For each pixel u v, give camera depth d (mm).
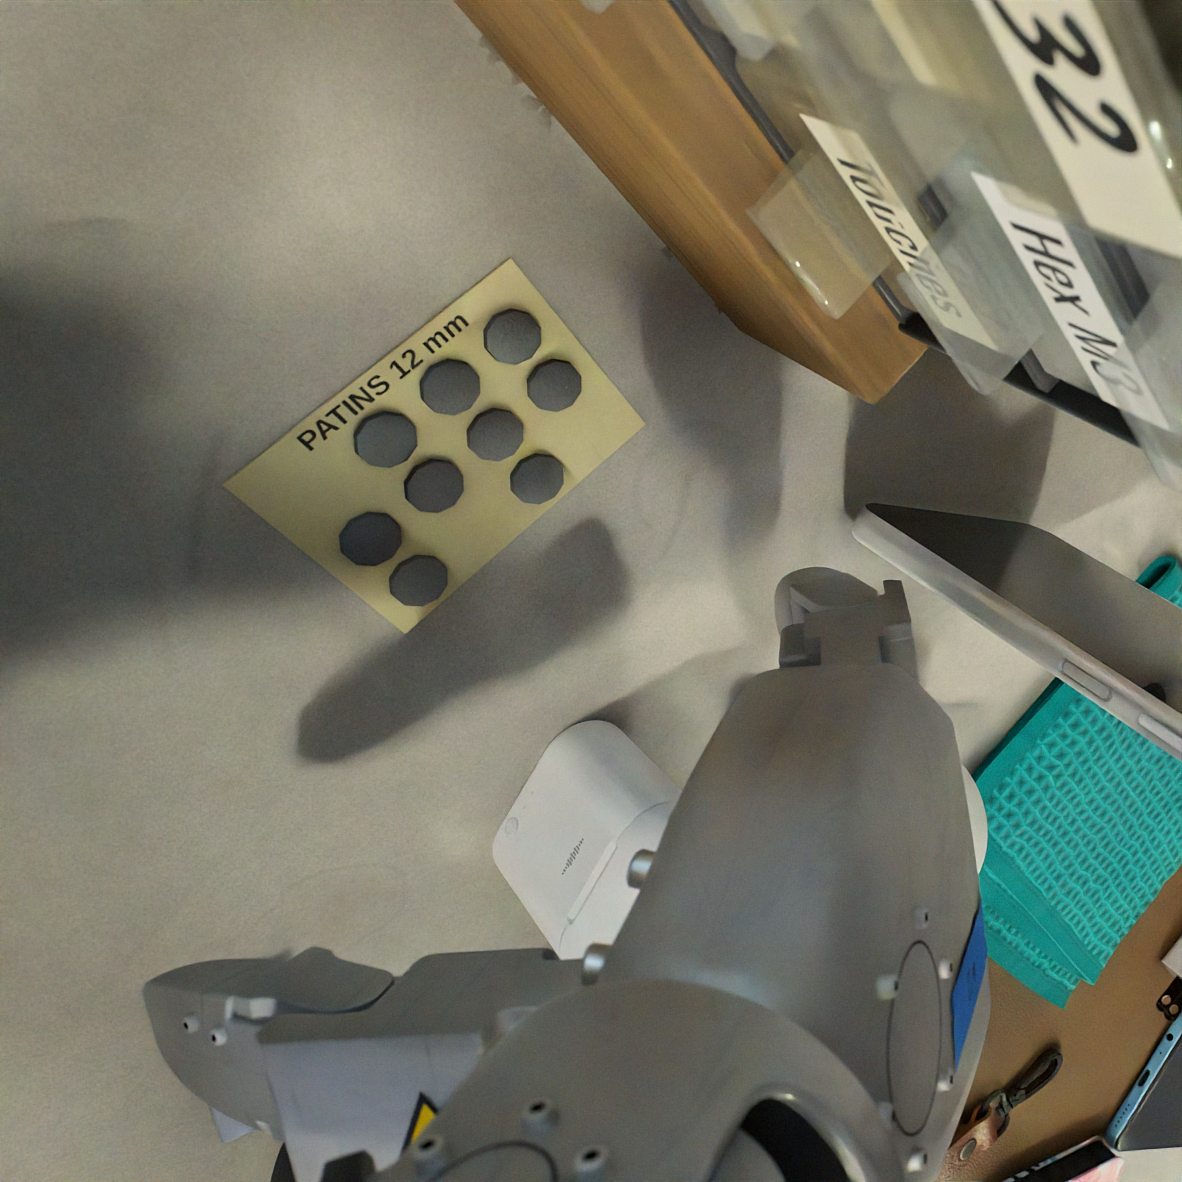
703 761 203
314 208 233
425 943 311
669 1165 131
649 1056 144
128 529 232
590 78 213
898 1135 182
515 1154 129
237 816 267
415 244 247
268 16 217
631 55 206
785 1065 151
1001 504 391
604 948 180
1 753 232
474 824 307
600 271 274
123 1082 272
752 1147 142
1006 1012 503
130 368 223
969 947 225
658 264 283
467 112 244
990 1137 518
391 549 263
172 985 208
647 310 285
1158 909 557
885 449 350
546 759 310
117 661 240
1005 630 304
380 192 239
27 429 216
